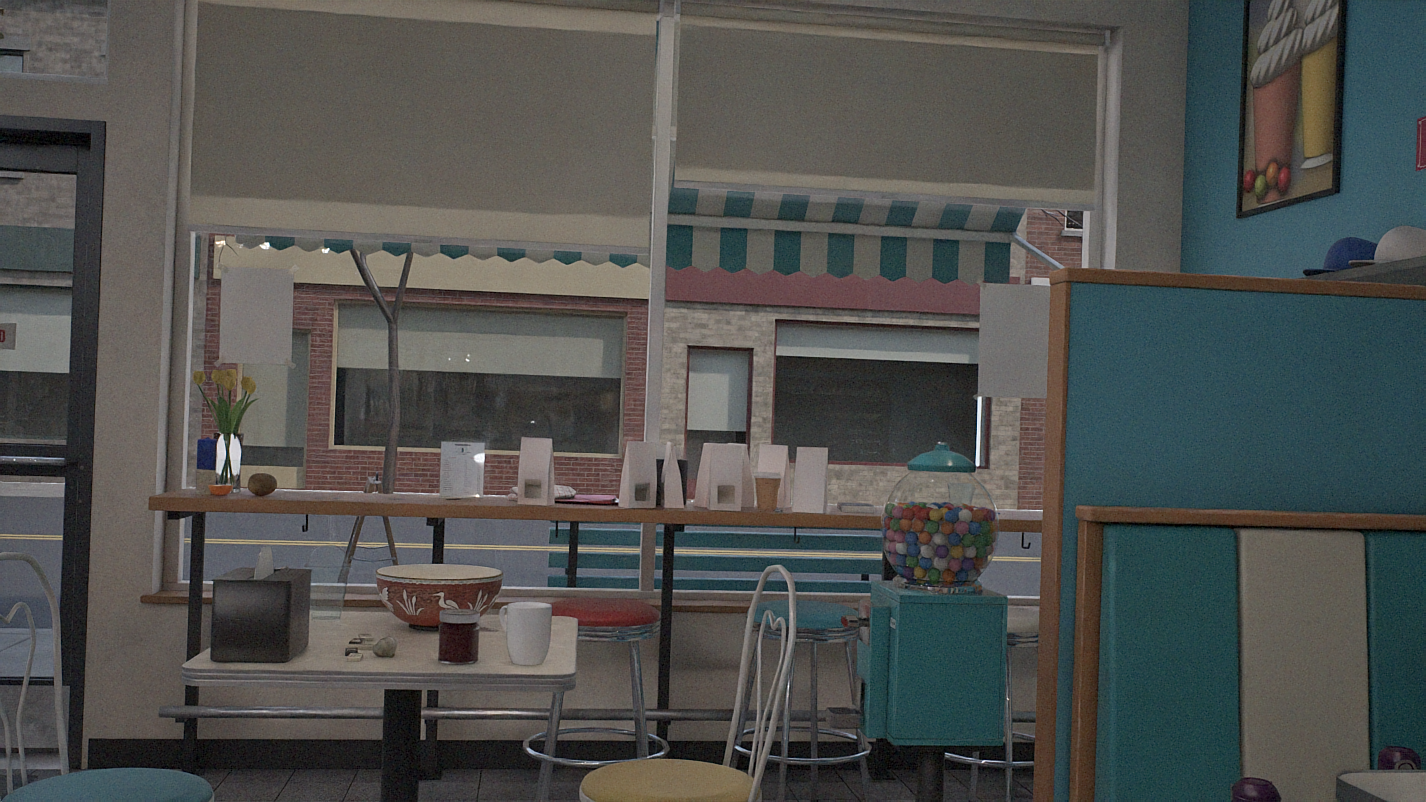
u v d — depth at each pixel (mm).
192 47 4554
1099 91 4976
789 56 4784
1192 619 2411
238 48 4536
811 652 4211
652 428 4756
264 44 4547
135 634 4406
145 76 4414
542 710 4341
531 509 4132
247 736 4452
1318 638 2440
